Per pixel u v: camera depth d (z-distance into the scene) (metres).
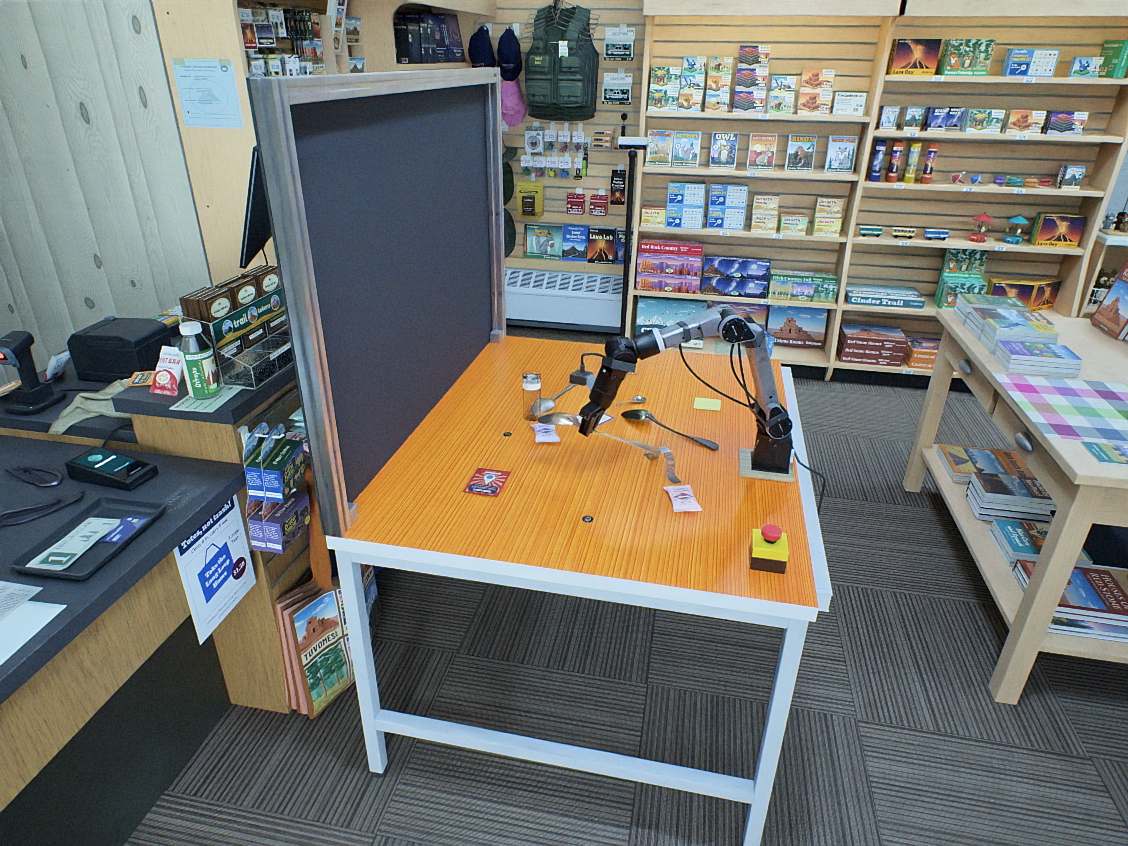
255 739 1.972
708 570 1.433
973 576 2.633
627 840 1.732
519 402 2.111
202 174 2.437
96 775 1.601
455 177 2.046
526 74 4.026
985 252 3.900
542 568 1.435
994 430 3.673
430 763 1.912
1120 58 3.368
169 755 1.835
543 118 4.270
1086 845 1.739
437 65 3.797
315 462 1.437
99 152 2.468
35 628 1.189
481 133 2.226
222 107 2.320
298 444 1.727
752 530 1.466
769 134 3.884
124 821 1.702
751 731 2.016
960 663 2.254
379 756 1.832
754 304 4.365
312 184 1.331
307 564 2.027
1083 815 1.808
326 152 1.366
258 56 2.565
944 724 2.047
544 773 1.889
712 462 1.814
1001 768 1.923
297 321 1.302
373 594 2.281
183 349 1.559
